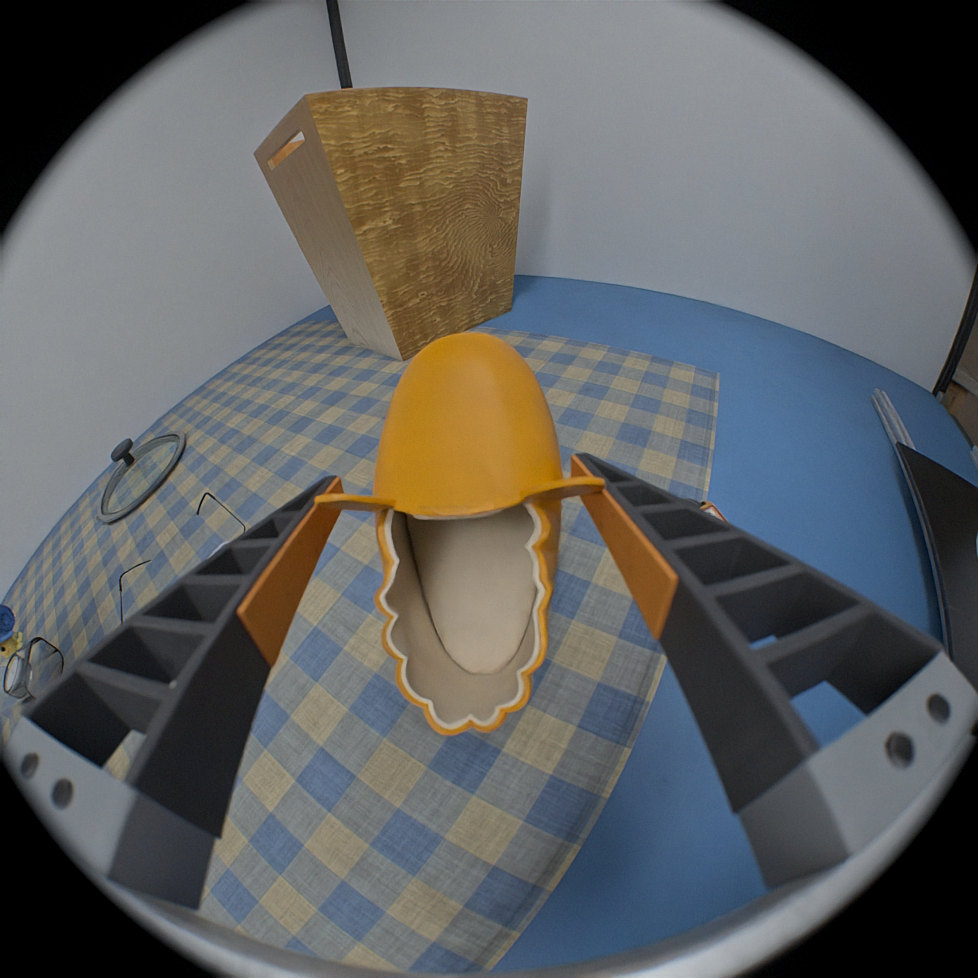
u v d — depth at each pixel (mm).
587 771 137
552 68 325
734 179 344
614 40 241
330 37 322
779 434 276
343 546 247
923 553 159
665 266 524
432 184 310
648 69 264
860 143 157
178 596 52
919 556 159
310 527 77
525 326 474
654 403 320
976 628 83
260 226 511
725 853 92
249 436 374
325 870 106
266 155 260
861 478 225
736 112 253
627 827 115
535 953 74
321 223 313
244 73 268
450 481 86
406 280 370
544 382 362
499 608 117
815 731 118
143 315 396
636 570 62
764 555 51
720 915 68
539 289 598
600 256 575
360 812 130
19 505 266
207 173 359
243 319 576
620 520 69
